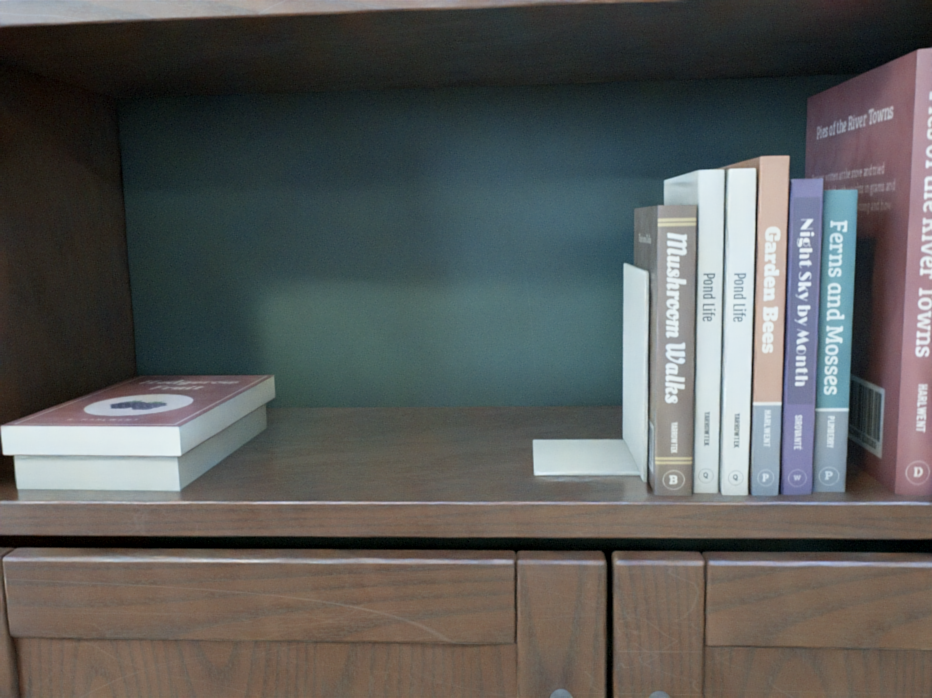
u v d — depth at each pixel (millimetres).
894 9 529
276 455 669
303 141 810
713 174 527
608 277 808
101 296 785
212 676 560
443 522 550
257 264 829
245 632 548
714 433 550
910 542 824
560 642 534
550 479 591
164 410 620
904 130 526
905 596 515
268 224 823
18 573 553
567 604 530
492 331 823
